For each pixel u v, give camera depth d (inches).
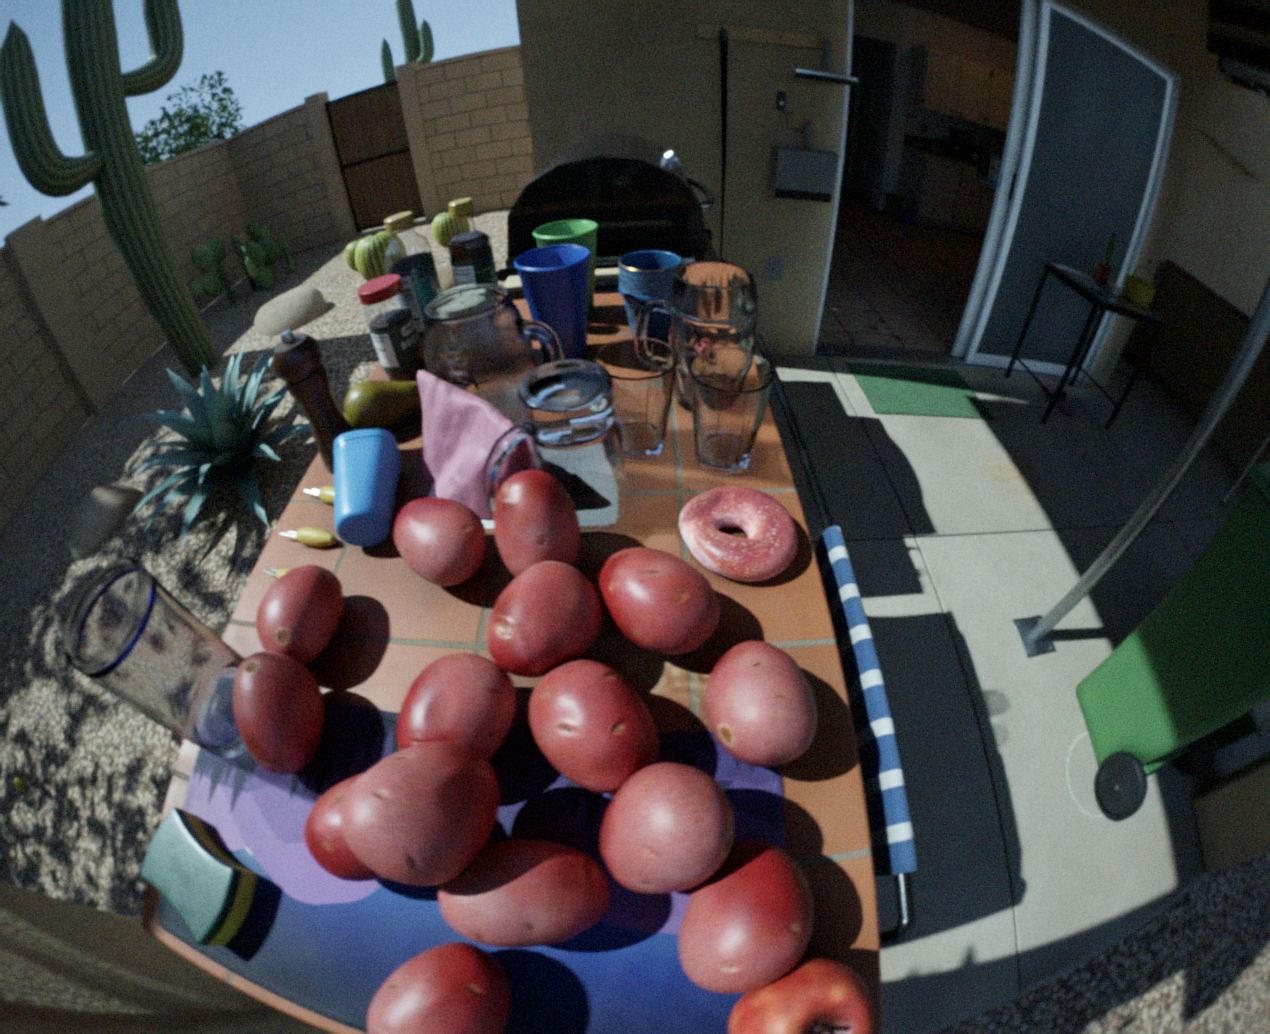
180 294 96.38
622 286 22.88
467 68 143.89
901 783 10.63
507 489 13.49
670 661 12.94
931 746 40.03
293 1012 5.98
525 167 179.06
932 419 74.98
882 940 7.98
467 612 14.37
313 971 6.90
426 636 13.84
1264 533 15.65
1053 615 42.11
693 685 12.45
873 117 169.61
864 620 14.22
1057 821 30.86
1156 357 88.44
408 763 7.58
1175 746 22.83
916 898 30.02
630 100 57.45
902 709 43.31
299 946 7.31
